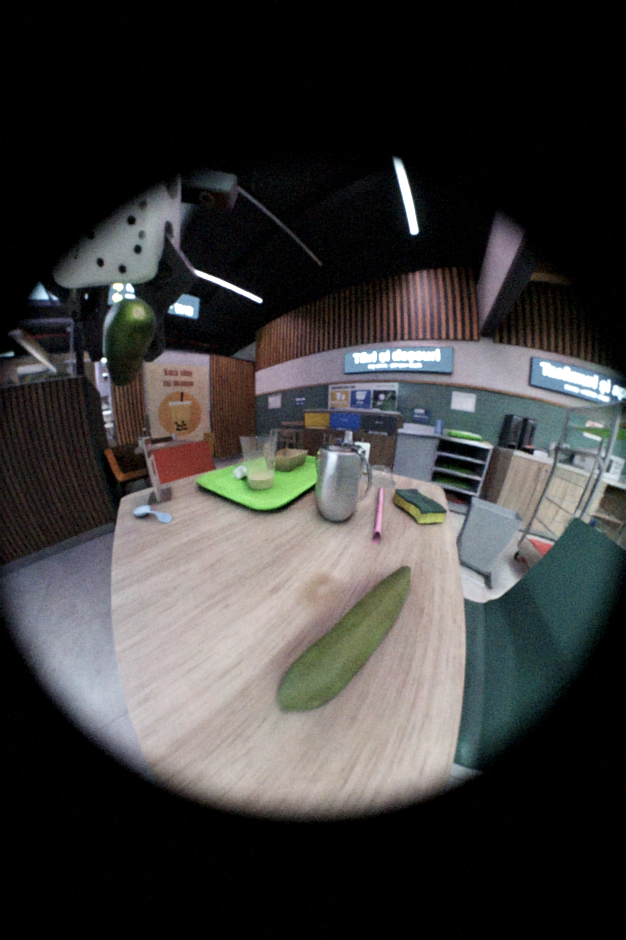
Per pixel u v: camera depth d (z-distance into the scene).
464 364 1.444
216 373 3.081
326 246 1.453
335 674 0.061
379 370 2.161
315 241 1.360
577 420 0.640
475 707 0.101
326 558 0.199
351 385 2.551
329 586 0.159
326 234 1.212
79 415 0.693
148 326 0.057
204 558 0.183
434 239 0.803
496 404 1.343
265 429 4.186
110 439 1.865
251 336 3.567
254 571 0.174
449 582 0.144
